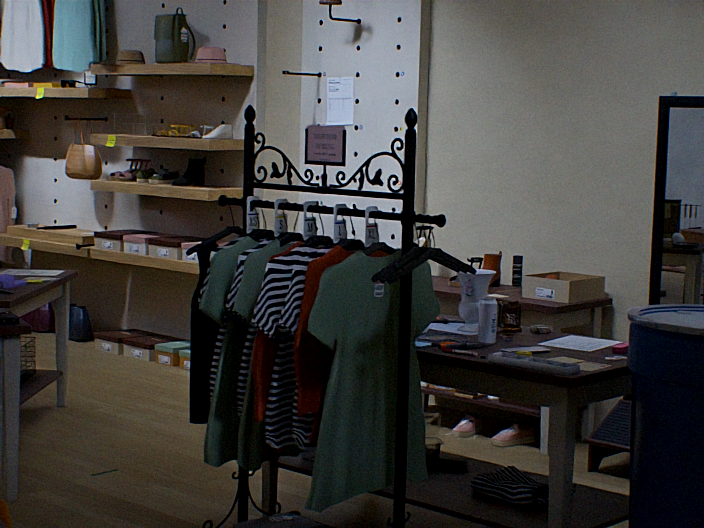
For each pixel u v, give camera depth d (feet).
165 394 25.223
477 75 23.800
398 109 24.753
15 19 31.413
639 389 14.345
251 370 14.697
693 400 13.570
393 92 24.810
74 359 28.509
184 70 26.946
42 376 23.314
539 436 22.644
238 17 27.540
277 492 18.881
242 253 14.607
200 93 28.491
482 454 21.326
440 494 16.168
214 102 28.206
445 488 16.436
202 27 28.316
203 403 15.379
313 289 13.970
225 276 14.889
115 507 17.967
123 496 18.488
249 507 18.127
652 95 21.452
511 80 23.306
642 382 14.245
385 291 14.272
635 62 21.624
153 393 25.285
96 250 29.321
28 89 30.700
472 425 22.569
